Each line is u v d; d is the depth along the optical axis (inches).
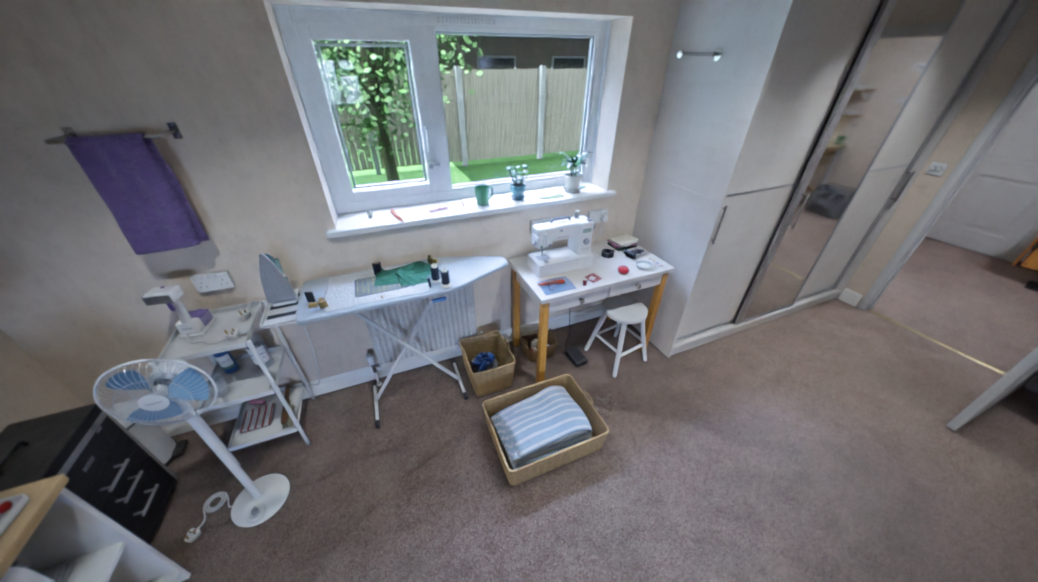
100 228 56.07
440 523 63.94
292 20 58.18
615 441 77.75
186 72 50.69
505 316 100.65
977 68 86.65
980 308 119.69
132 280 61.37
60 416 53.87
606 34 78.57
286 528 63.32
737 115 66.80
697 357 99.95
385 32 63.73
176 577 54.72
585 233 80.85
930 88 84.46
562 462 71.90
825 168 82.51
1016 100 82.94
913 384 91.45
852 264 118.60
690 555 59.73
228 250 64.67
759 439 78.12
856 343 104.85
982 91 87.14
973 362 98.13
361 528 63.28
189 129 54.00
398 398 87.87
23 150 48.60
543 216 87.66
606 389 90.18
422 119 73.51
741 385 91.23
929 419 82.47
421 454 75.25
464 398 87.15
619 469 72.39
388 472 71.94
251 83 53.98
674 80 78.22
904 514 65.13
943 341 105.54
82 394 67.95
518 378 93.38
